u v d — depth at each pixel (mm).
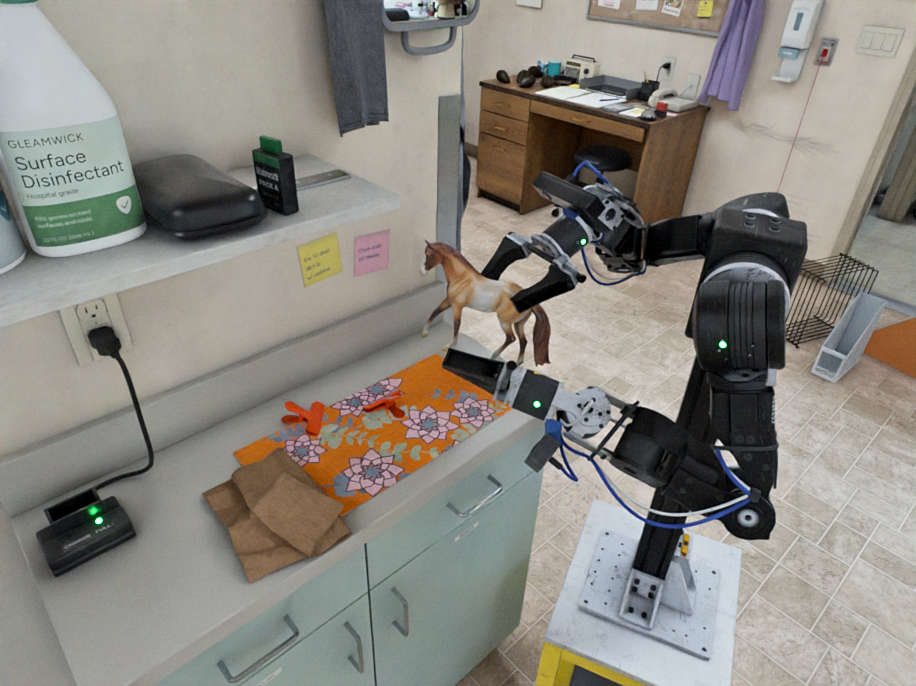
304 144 928
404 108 1025
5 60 542
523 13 4127
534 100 3568
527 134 3703
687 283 3288
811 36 2947
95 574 780
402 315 1212
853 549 1886
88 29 686
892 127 2855
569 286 849
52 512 804
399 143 1049
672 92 3431
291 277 1015
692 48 3401
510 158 3864
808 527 1951
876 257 3631
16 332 768
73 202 611
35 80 555
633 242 1011
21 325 769
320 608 906
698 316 687
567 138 3981
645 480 779
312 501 854
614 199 890
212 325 953
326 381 1122
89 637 712
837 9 2858
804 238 760
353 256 1086
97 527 803
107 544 805
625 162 3547
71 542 783
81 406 866
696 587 1198
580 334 2841
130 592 761
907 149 3919
